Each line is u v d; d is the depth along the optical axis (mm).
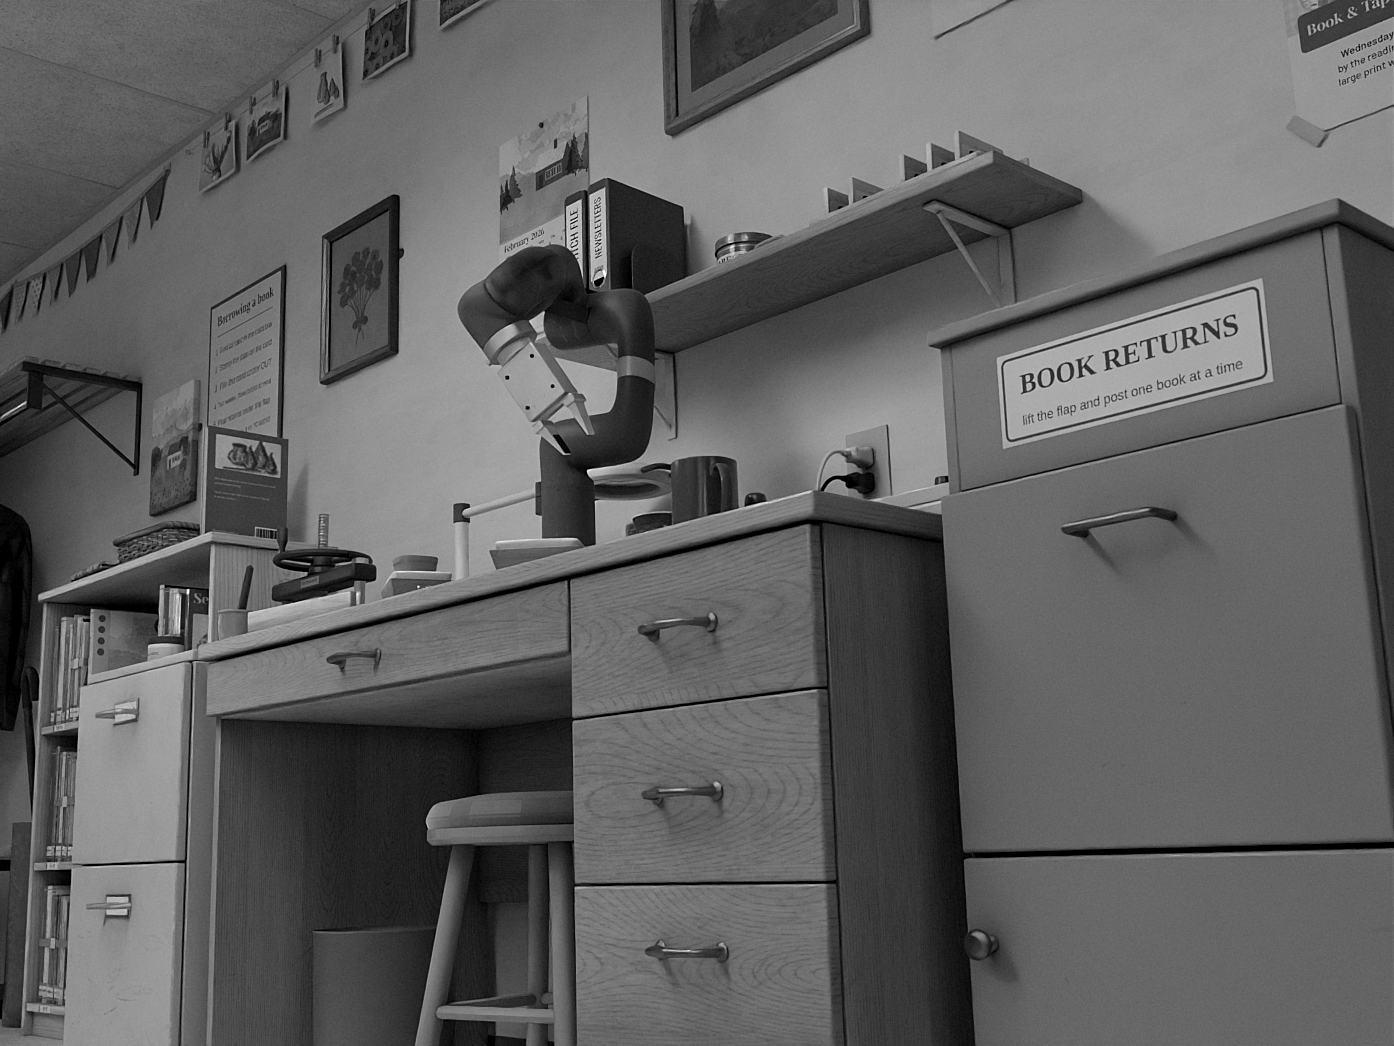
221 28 3795
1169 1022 1441
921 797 1711
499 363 2256
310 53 3901
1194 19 2058
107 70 3979
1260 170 1964
